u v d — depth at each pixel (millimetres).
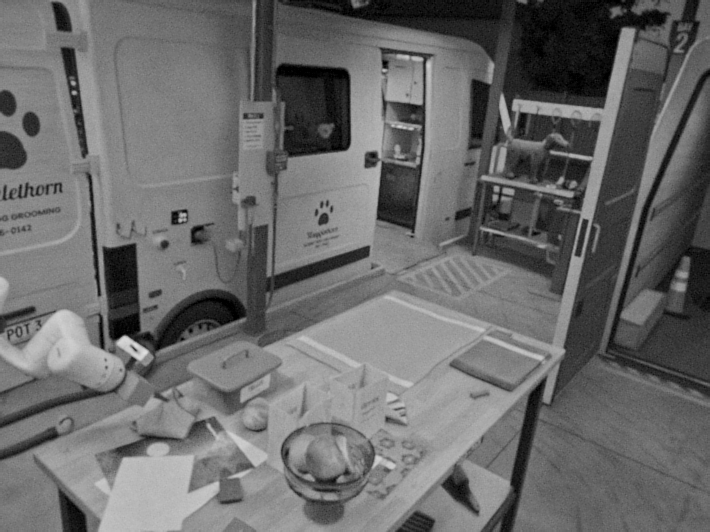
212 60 3379
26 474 2327
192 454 1251
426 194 5697
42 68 2600
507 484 2072
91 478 1160
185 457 1239
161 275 3395
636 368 3660
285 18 3769
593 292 3158
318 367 1655
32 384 2930
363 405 1315
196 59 3291
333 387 1321
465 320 2043
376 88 4481
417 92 5891
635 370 3622
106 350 3361
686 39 4445
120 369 1163
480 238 7260
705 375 3638
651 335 4160
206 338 3463
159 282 3398
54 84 2670
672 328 4315
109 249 3074
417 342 1850
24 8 2474
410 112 6575
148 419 1311
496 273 5176
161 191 3239
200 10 3235
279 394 1506
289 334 3126
